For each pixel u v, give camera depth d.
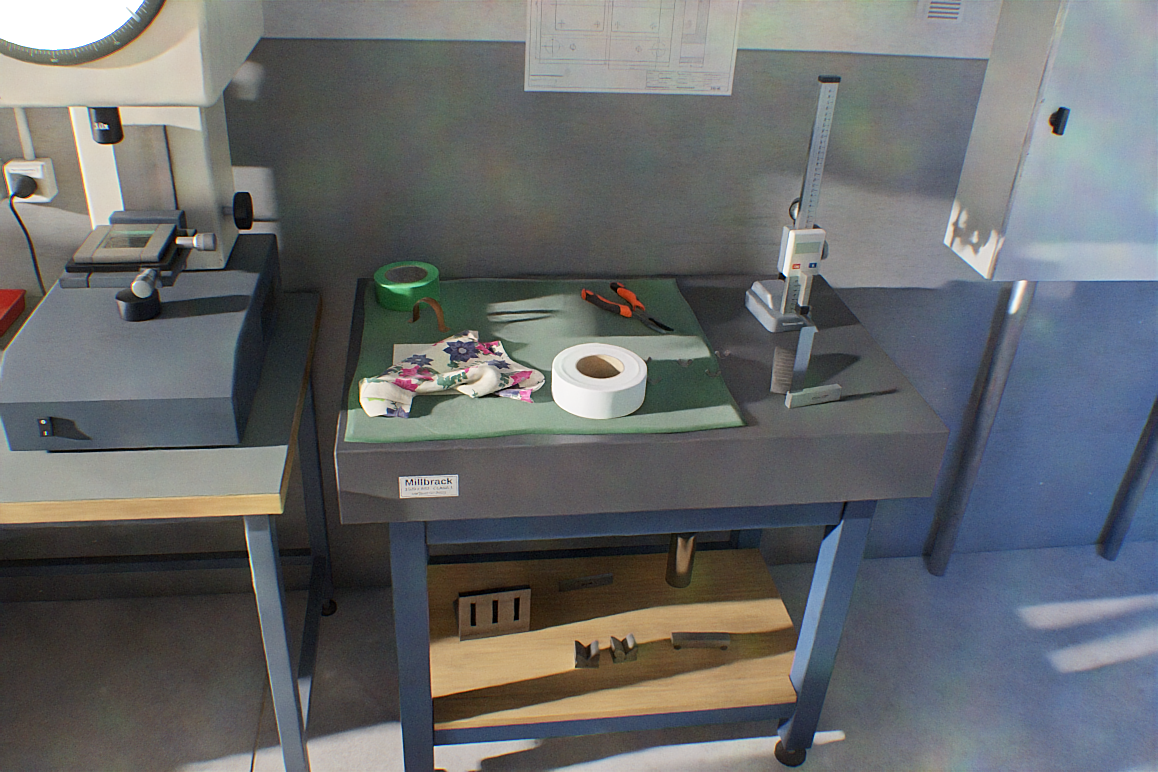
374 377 1.636
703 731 2.162
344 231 2.004
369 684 2.225
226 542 2.363
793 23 1.915
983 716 2.235
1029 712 2.251
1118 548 2.725
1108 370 2.479
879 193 2.131
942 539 2.600
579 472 1.545
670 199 2.070
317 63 1.827
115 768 1.984
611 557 2.322
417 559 1.653
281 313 1.948
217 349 1.513
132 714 2.106
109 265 1.477
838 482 1.632
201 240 1.540
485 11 1.823
